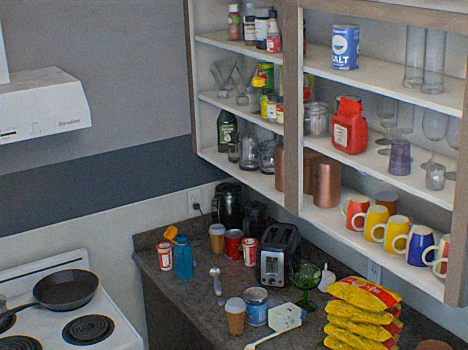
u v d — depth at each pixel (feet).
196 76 9.015
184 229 9.811
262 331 7.550
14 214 8.391
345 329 7.042
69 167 8.602
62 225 8.801
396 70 6.409
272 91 7.711
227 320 7.787
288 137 7.205
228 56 9.307
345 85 7.574
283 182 7.806
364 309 6.793
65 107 7.082
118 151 8.913
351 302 6.769
